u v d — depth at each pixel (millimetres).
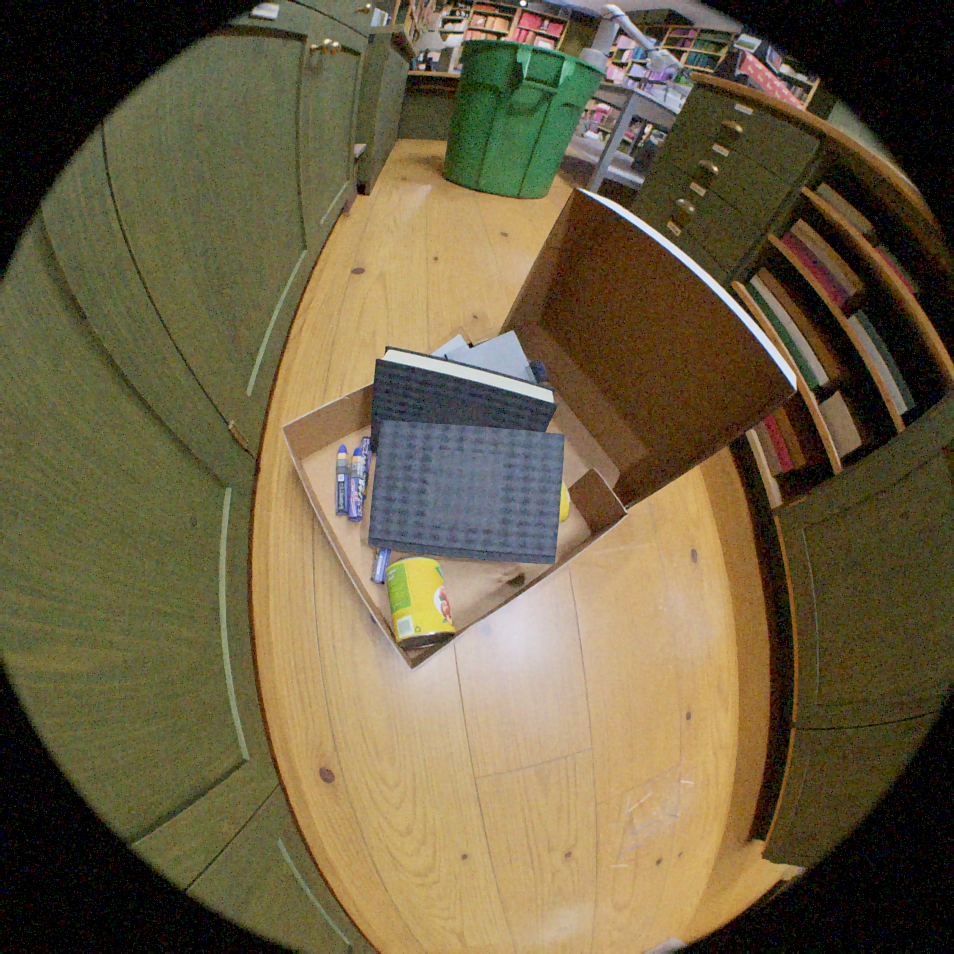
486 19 1425
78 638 59
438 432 438
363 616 435
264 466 488
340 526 479
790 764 290
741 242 517
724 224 544
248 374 364
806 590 443
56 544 61
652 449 520
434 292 732
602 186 1656
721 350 360
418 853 263
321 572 447
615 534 567
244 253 279
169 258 139
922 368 251
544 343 610
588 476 506
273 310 420
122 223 68
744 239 503
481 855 276
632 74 1738
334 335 624
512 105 685
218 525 286
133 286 108
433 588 398
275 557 437
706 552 592
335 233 797
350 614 432
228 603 269
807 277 380
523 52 425
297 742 324
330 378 581
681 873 218
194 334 211
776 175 311
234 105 100
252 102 122
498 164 959
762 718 442
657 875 229
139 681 103
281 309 438
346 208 848
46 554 50
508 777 362
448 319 698
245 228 259
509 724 404
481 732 392
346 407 474
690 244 691
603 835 310
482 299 751
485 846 288
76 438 84
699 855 246
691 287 353
